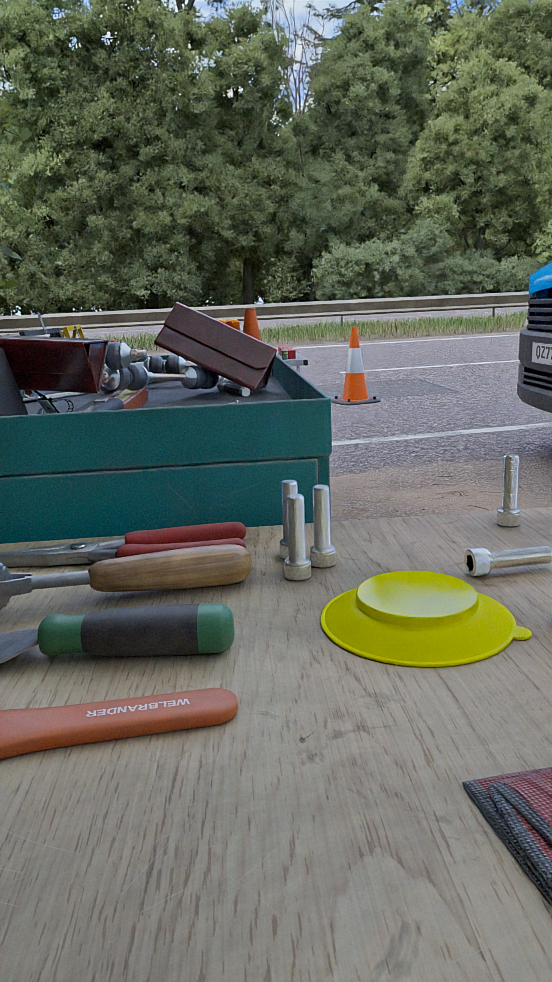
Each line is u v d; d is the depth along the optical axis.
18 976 0.198
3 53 24.825
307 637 0.391
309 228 29.297
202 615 0.369
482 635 0.369
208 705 0.314
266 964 0.198
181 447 0.601
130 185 27.647
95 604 0.448
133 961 0.201
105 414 0.589
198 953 0.203
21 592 0.436
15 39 26.010
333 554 0.492
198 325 0.987
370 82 30.782
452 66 34.116
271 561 0.509
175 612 0.372
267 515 0.623
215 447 0.604
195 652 0.371
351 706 0.322
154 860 0.238
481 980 0.191
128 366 0.888
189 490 0.612
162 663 0.369
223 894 0.222
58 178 26.630
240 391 0.963
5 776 0.285
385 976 0.193
